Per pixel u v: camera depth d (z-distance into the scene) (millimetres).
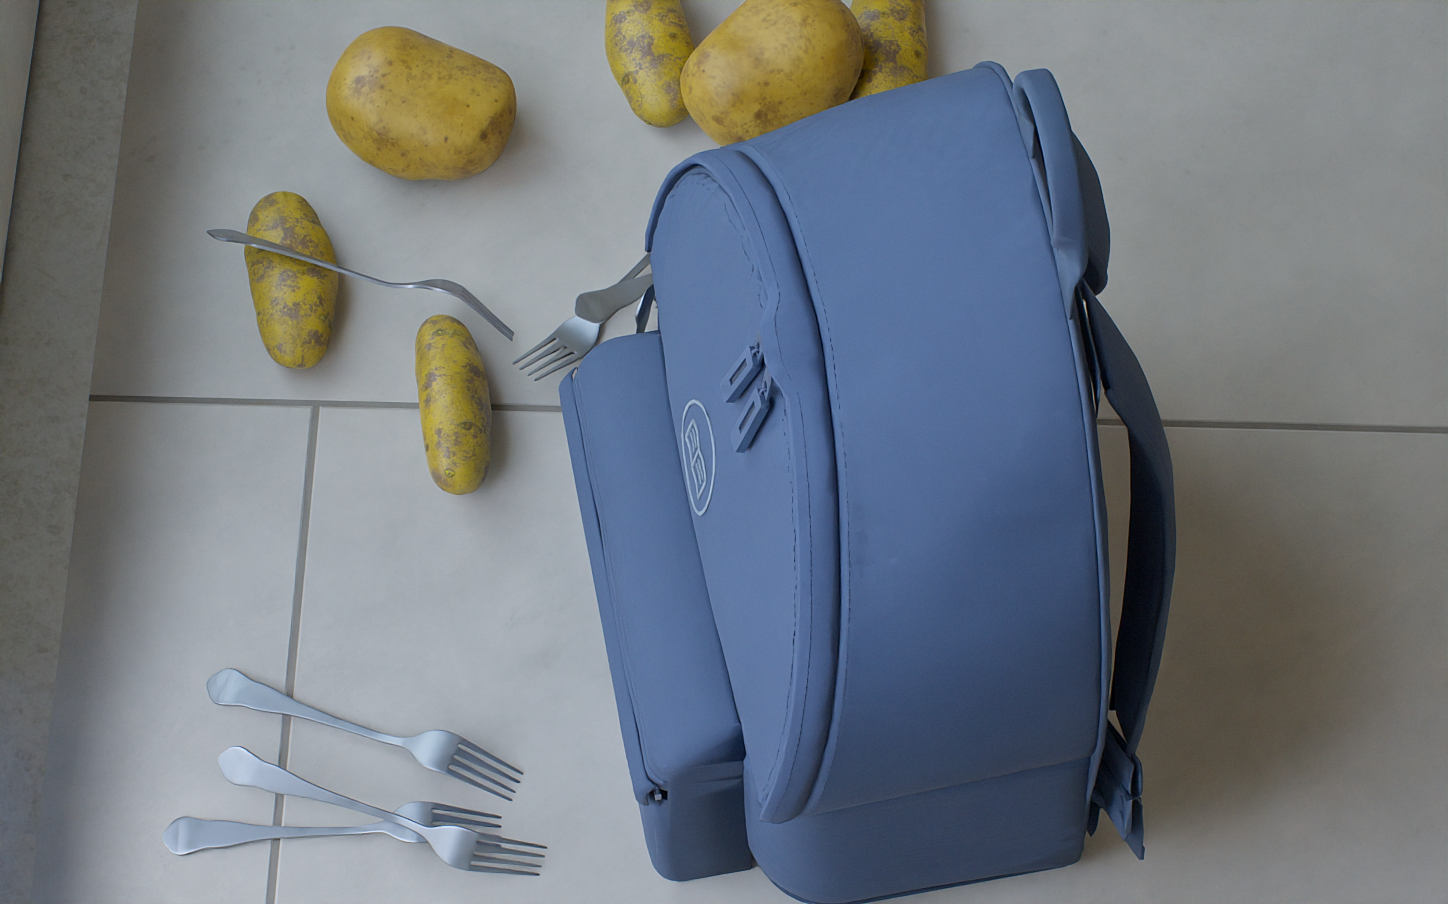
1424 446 2154
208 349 2194
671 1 2247
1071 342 1754
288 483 2158
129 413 2178
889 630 1801
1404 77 2254
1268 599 2117
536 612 2122
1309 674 2097
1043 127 1703
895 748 1846
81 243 2222
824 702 1821
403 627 2120
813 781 1860
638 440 1992
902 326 1781
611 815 2072
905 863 1981
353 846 2067
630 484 1986
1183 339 2185
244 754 2057
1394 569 2123
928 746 1848
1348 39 2266
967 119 1811
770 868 2006
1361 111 2245
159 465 2164
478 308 2179
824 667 1811
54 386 2183
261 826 2067
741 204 1853
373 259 2217
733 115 2193
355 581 2132
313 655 2114
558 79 2264
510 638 2116
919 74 2234
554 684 2104
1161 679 2098
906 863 1981
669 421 1992
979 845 1976
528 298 2204
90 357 2193
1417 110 2244
